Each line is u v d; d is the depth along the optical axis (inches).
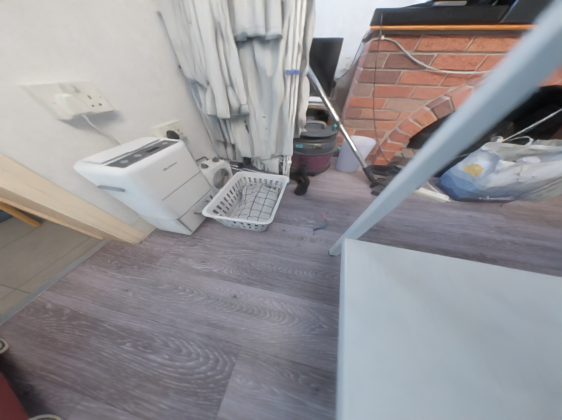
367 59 33.45
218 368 16.88
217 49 20.44
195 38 19.86
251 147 33.73
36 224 30.13
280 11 16.01
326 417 14.67
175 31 21.06
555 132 40.77
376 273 16.66
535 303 14.81
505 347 12.45
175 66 26.75
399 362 11.72
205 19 17.80
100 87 18.87
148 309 20.74
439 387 10.84
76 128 17.89
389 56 32.41
